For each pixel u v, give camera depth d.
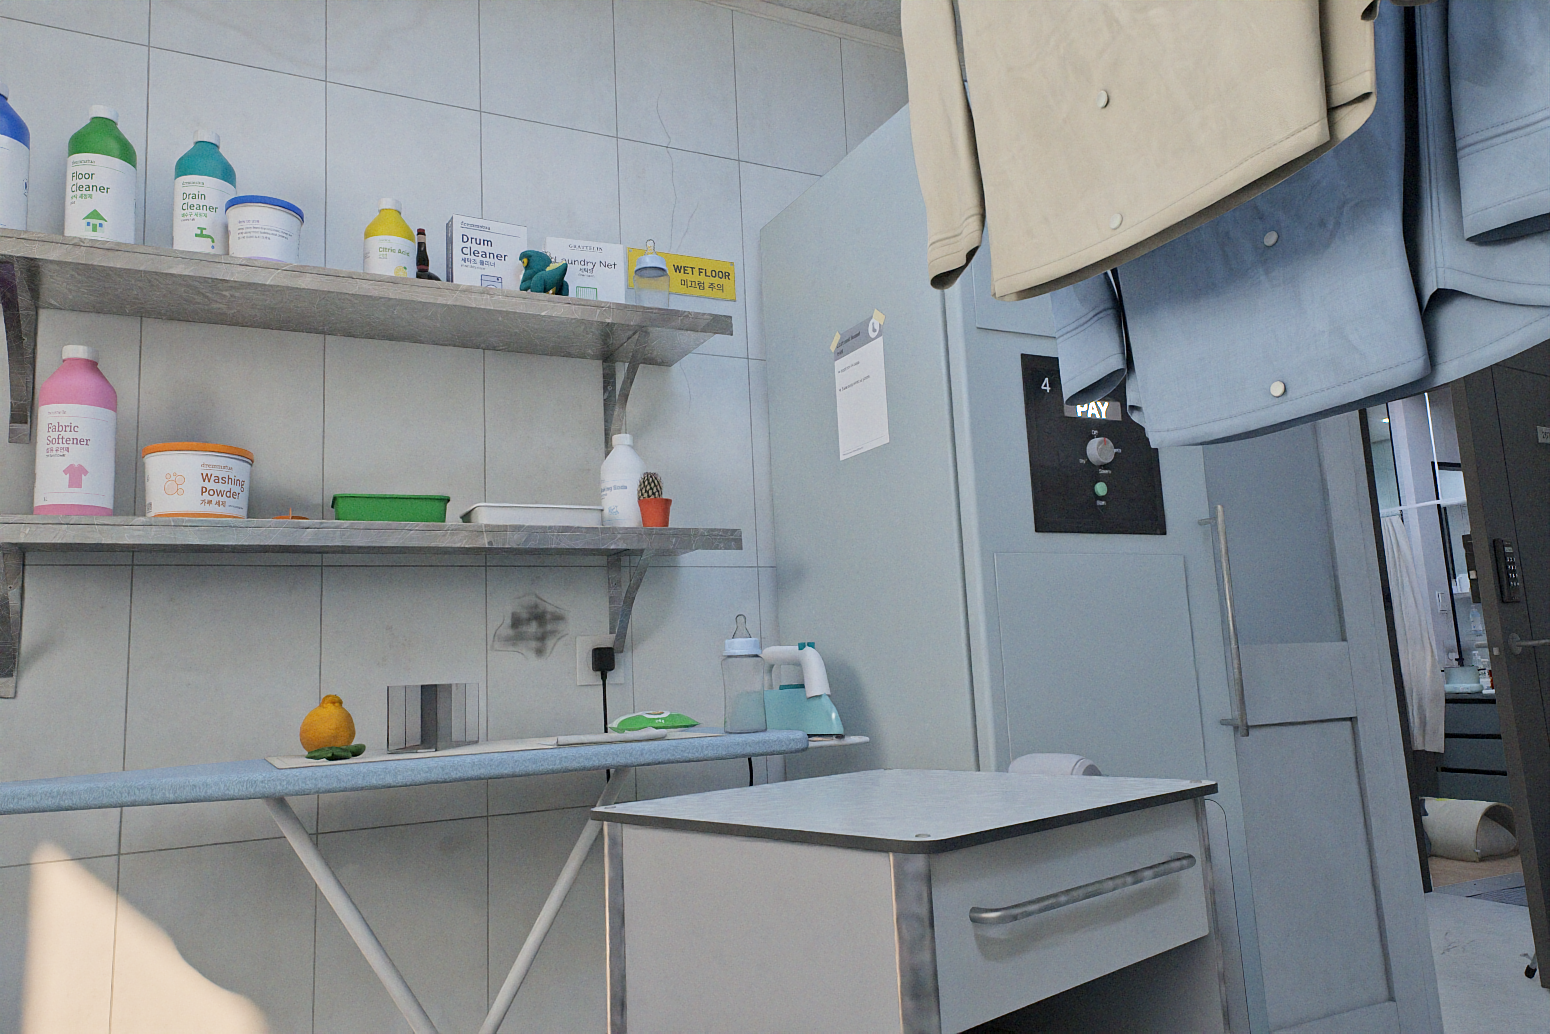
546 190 1.981
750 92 2.211
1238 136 0.659
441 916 1.716
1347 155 0.738
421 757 1.335
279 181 1.777
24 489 1.560
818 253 1.919
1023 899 0.874
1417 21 0.701
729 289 2.115
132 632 1.590
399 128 1.878
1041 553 1.554
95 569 1.582
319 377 1.757
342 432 1.760
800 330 1.971
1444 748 5.833
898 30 2.377
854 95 2.328
